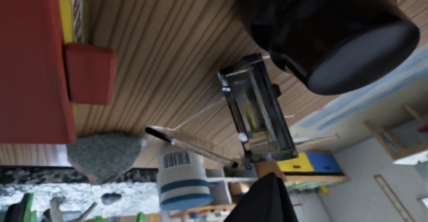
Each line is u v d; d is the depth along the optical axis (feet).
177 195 0.836
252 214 0.299
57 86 0.233
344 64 0.293
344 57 0.281
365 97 5.865
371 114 6.940
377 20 0.249
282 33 0.323
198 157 0.975
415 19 0.571
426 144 6.038
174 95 0.681
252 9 0.379
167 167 0.918
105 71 0.228
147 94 0.656
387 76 5.141
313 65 0.290
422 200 7.356
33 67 0.208
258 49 0.572
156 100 0.688
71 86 0.240
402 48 0.284
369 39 0.260
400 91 5.916
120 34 0.470
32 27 0.175
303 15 0.297
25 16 0.167
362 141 9.162
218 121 0.869
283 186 0.337
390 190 8.098
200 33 0.500
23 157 0.864
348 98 5.759
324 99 0.855
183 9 0.444
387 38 0.264
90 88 0.246
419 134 7.508
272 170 7.356
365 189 8.799
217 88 0.686
